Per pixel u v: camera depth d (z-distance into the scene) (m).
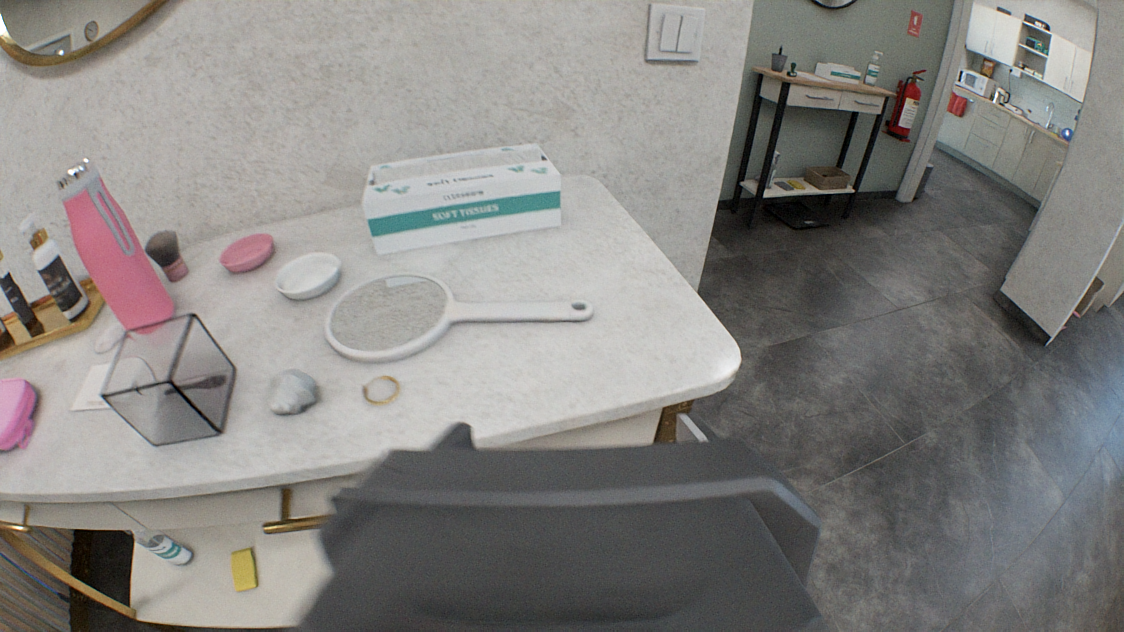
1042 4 2.302
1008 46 2.966
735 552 0.067
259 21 0.376
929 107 2.324
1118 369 1.495
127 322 0.342
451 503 0.086
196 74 0.384
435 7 0.446
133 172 0.421
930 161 3.824
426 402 0.328
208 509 0.330
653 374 0.356
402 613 0.054
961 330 1.737
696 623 0.051
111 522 0.301
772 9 1.700
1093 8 1.575
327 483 0.350
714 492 0.086
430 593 0.060
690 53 0.571
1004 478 1.131
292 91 0.456
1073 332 1.747
